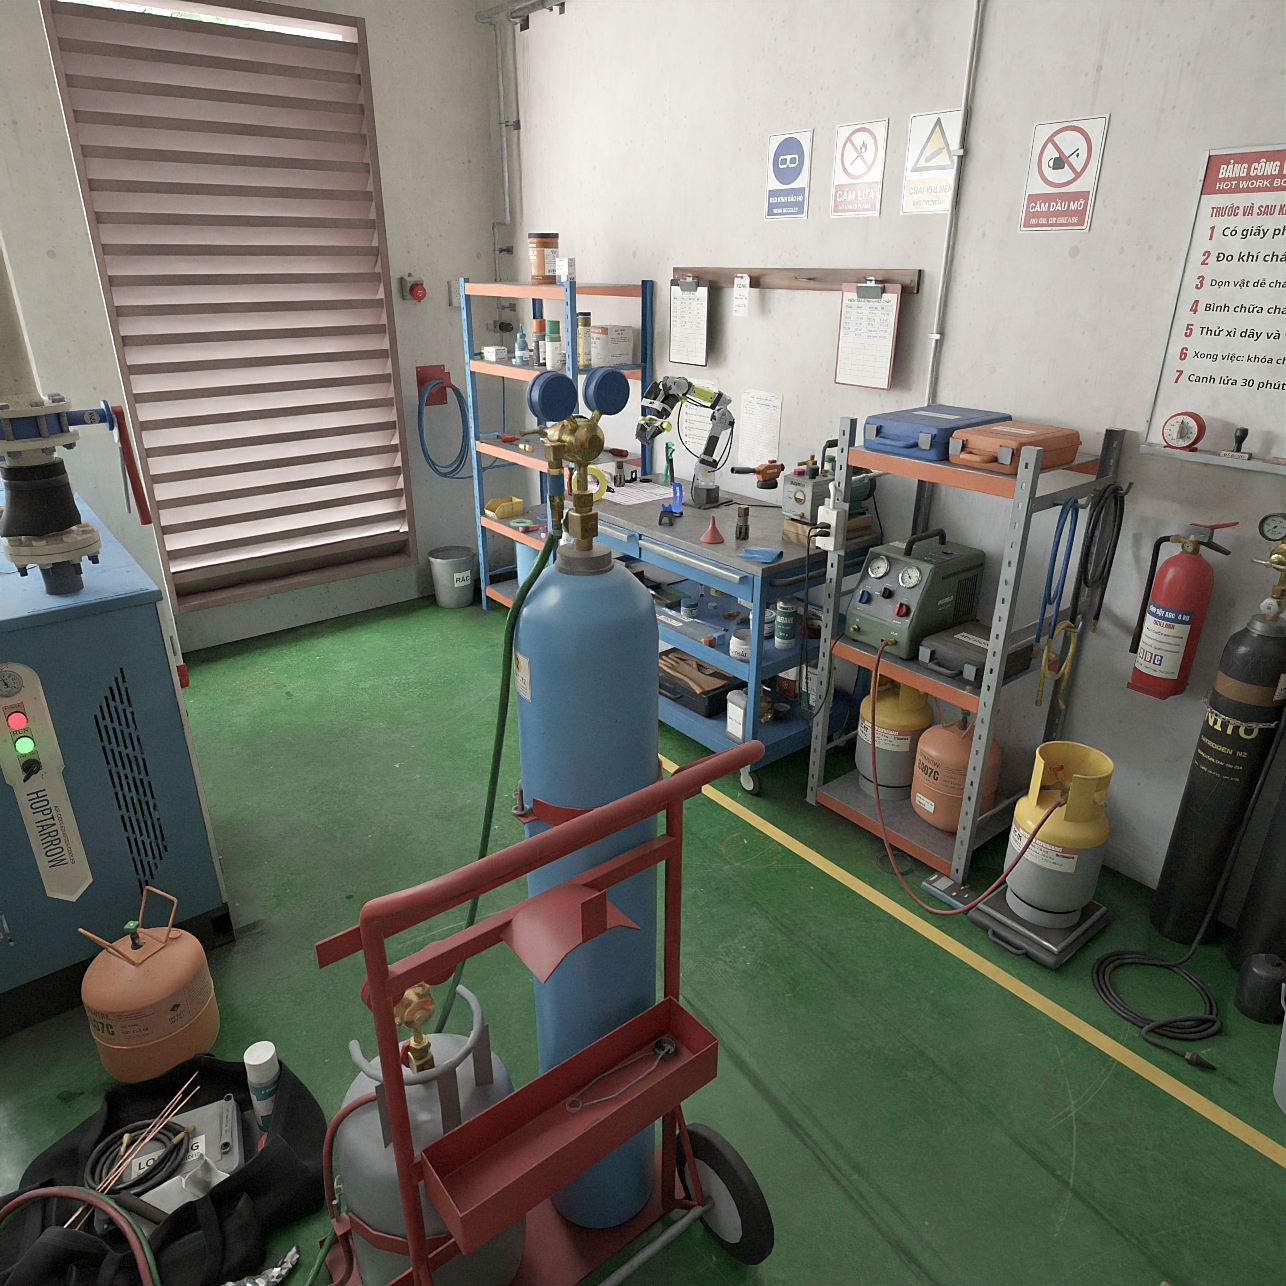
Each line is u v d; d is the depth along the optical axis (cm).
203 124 350.0
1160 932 245.0
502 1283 152.7
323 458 419.3
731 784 315.6
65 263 330.0
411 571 482.6
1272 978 212.3
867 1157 184.6
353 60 377.8
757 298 328.1
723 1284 161.8
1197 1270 164.0
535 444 426.3
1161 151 216.5
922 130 262.4
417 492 470.6
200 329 377.1
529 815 136.1
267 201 373.4
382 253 405.5
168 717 213.6
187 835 225.5
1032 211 243.4
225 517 400.1
